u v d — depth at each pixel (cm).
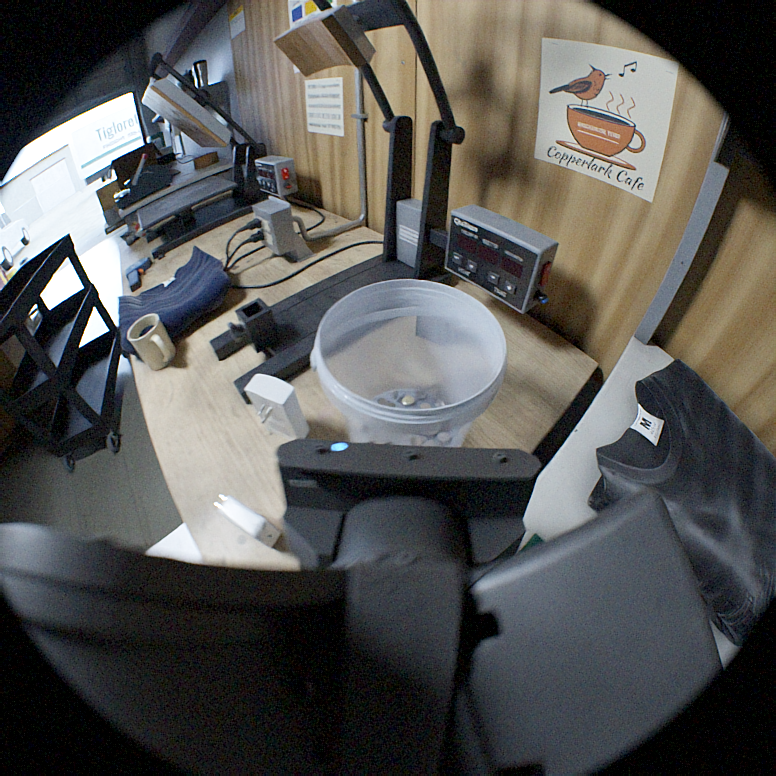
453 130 43.4
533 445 47.8
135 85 202.5
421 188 71.5
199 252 76.2
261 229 76.6
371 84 42.6
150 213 88.0
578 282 55.1
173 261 89.6
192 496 42.5
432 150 47.9
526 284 47.3
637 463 30.9
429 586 5.0
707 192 23.0
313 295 66.7
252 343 54.3
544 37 26.7
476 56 37.6
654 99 22.4
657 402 34.0
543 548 5.2
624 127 29.6
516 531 13.3
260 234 75.5
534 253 42.8
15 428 118.7
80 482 116.7
